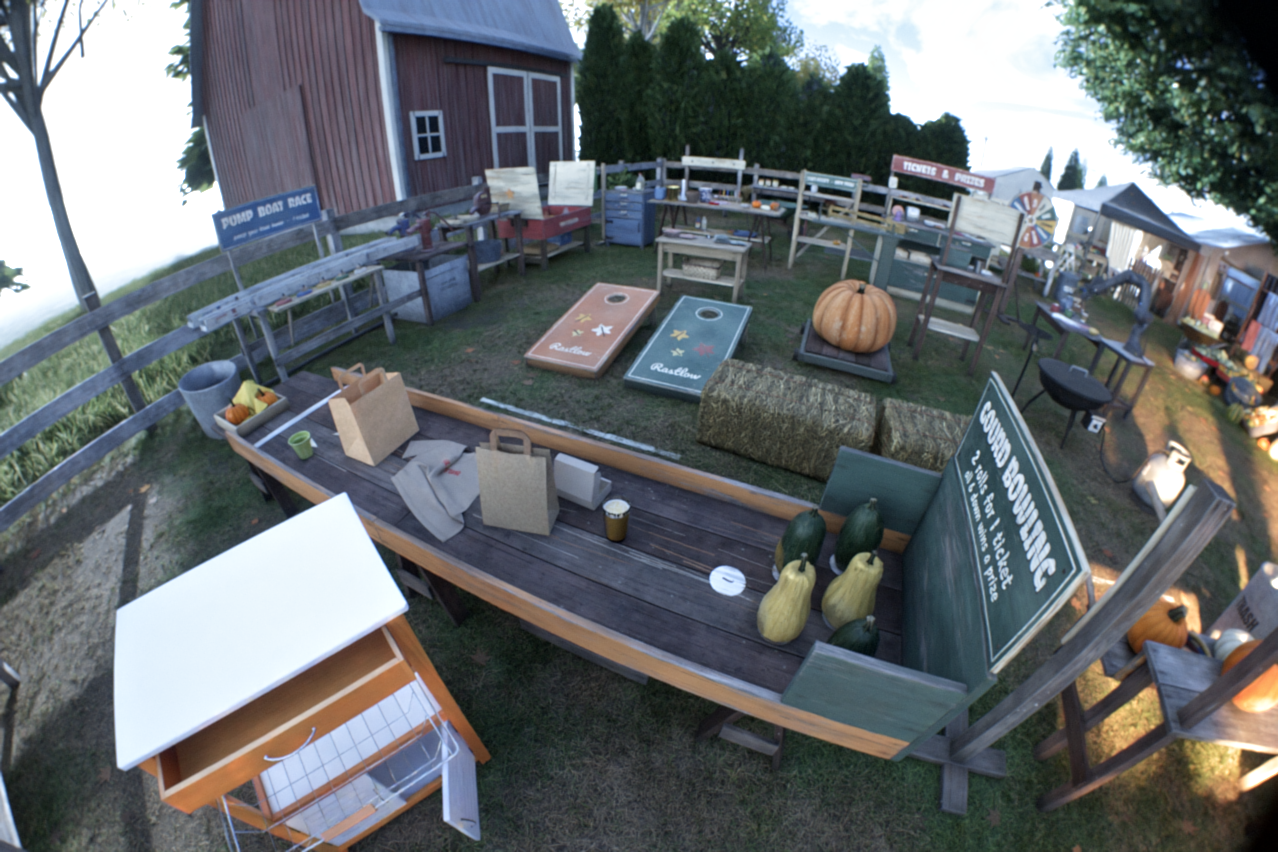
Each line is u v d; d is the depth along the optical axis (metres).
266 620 0.669
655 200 5.730
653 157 10.929
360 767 0.838
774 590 0.995
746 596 1.160
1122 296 6.838
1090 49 4.048
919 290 4.818
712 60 9.154
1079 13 3.712
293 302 2.641
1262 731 0.404
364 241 7.560
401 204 4.352
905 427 2.011
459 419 1.864
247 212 2.672
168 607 0.661
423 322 4.113
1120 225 7.711
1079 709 0.912
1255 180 2.927
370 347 3.653
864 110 8.177
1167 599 1.374
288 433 1.805
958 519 0.897
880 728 0.756
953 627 0.759
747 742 1.088
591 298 3.760
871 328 2.965
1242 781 0.595
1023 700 0.854
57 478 2.020
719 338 3.184
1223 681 0.450
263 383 3.140
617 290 3.821
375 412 1.579
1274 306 3.192
